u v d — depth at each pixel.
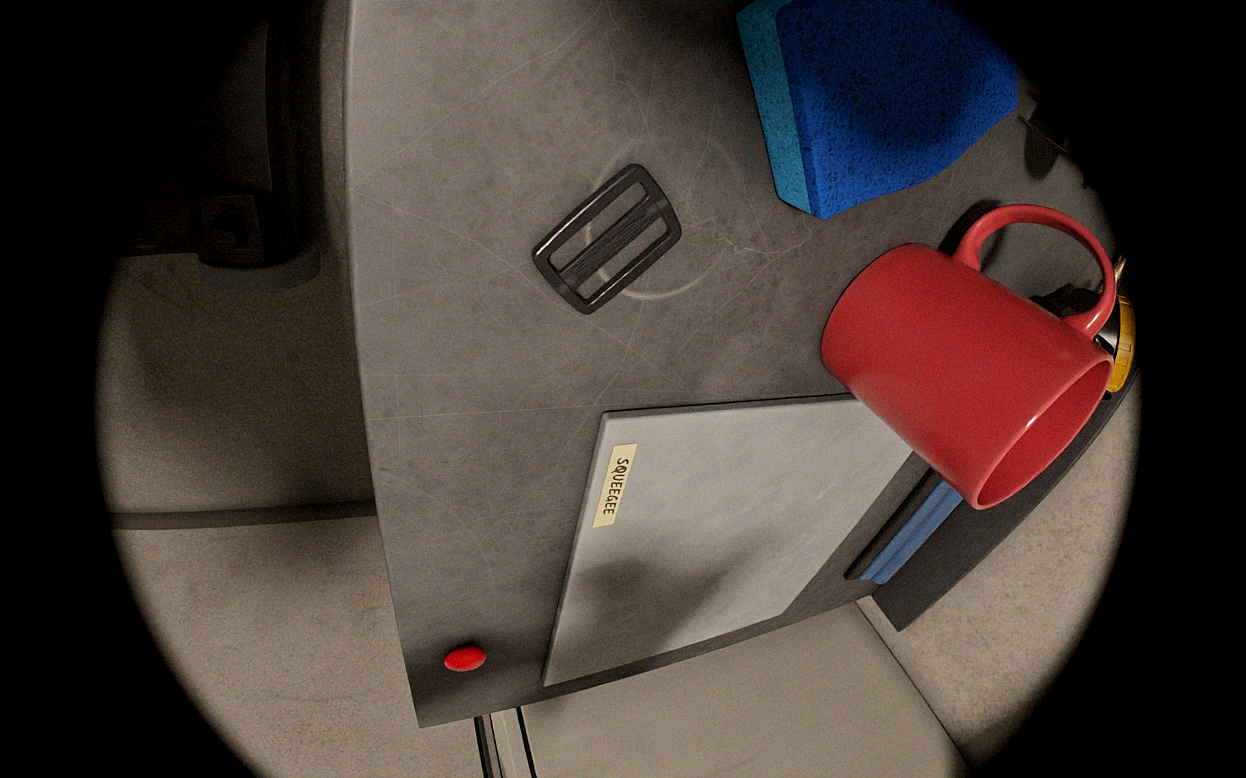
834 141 0.127
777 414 0.235
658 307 0.177
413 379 0.160
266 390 0.978
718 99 0.135
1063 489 0.403
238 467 1.068
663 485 0.240
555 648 0.325
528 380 0.177
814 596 0.500
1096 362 0.132
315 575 1.068
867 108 0.123
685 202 0.153
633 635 0.359
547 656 0.342
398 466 0.181
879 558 0.457
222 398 0.948
